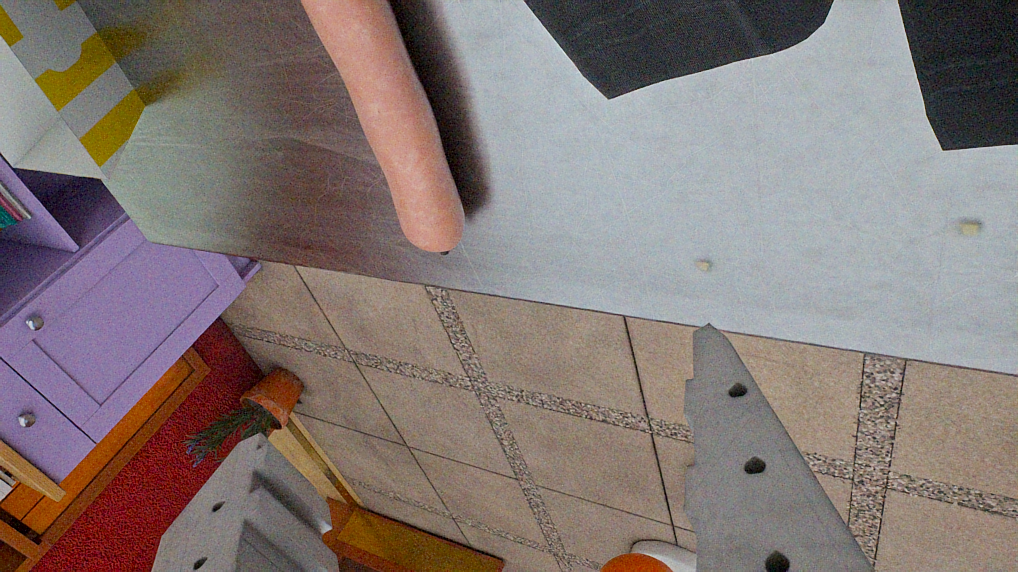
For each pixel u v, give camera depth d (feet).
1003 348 0.597
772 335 0.710
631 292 0.760
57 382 5.667
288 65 0.750
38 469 5.635
